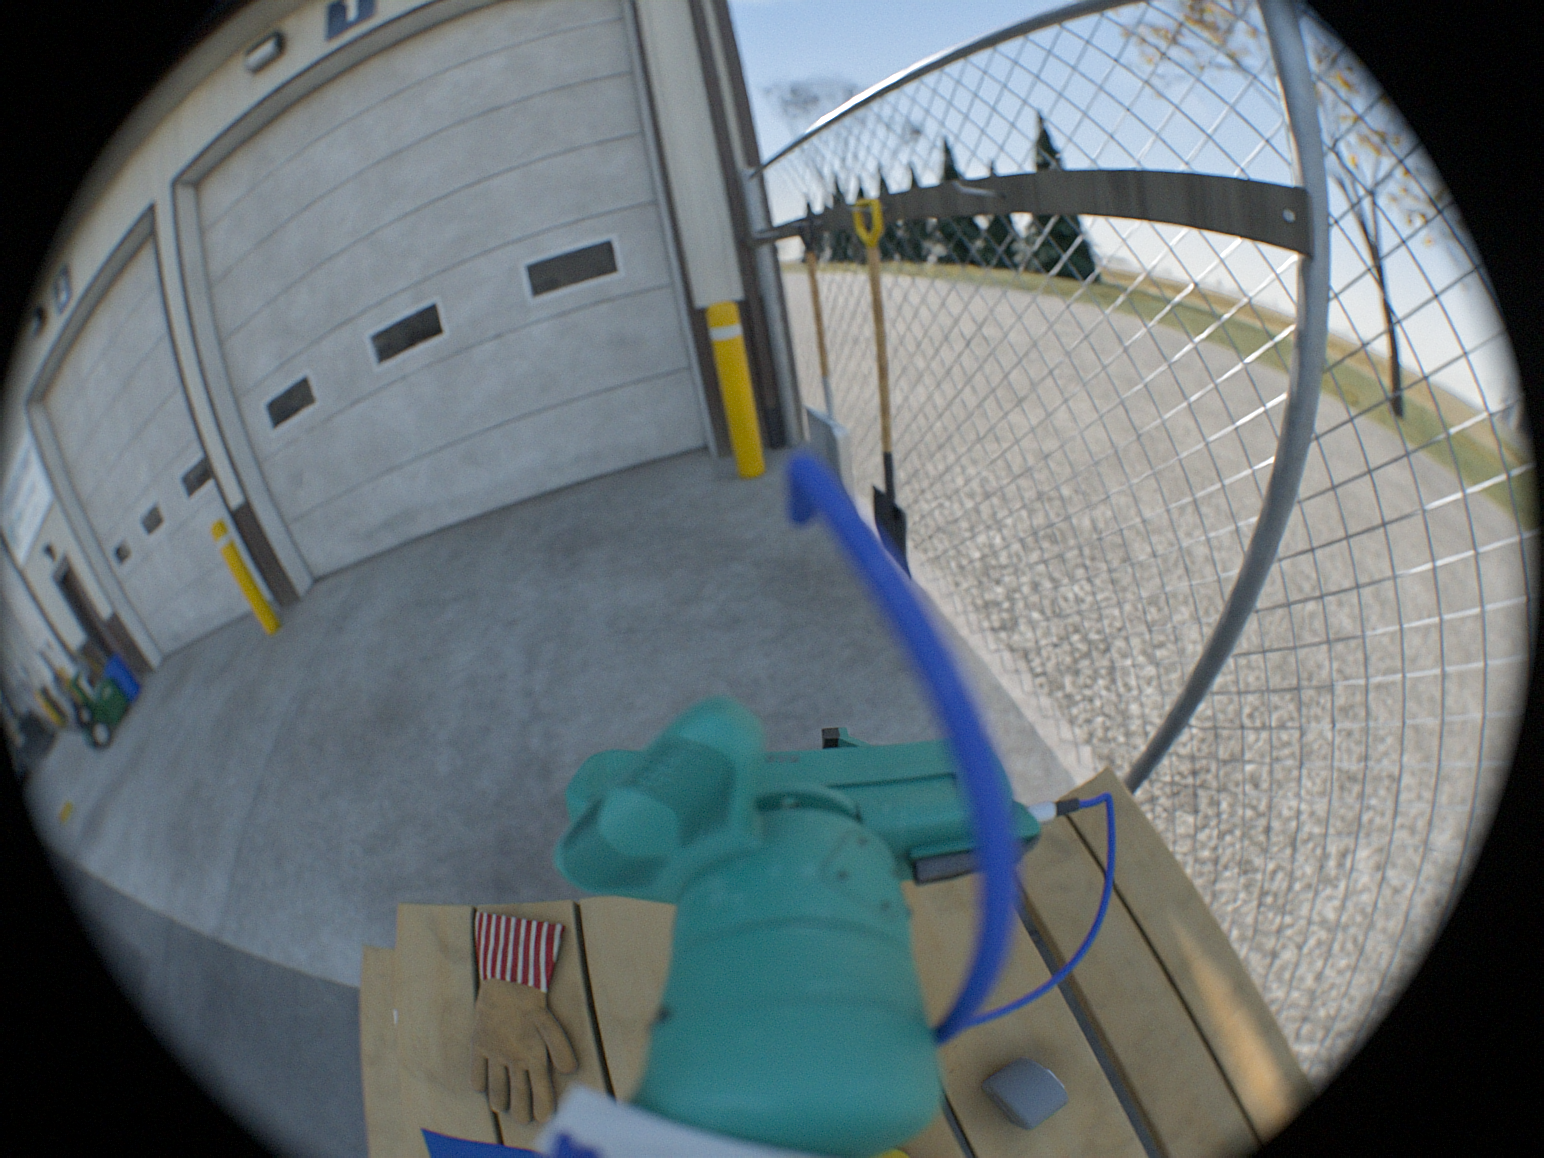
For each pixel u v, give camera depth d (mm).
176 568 2252
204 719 1627
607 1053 263
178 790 1056
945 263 29064
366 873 1020
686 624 1969
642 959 362
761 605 1997
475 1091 182
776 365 2955
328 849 1066
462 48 1359
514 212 2281
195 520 2212
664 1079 51
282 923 715
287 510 2660
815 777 202
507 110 1820
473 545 2916
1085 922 479
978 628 1684
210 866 762
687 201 2354
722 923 99
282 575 2657
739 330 2515
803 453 102
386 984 437
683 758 123
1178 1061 183
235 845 924
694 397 3321
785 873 113
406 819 1242
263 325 1871
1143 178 387
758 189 2215
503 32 1391
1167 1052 209
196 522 2226
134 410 1354
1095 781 688
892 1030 60
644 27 1553
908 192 983
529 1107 184
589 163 2243
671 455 3505
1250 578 492
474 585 2489
